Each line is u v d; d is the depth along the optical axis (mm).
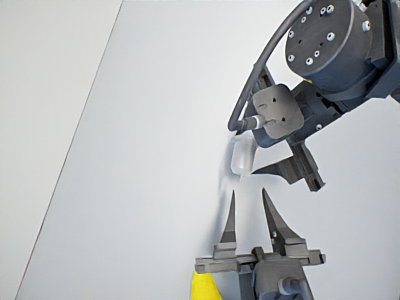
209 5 508
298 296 202
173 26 501
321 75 193
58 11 349
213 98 476
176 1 510
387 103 474
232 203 327
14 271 400
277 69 486
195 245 433
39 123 369
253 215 441
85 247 433
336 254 430
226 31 499
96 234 437
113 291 422
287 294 189
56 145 422
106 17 469
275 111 227
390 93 195
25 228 400
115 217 441
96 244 434
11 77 303
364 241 434
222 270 297
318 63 187
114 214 442
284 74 484
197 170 454
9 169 336
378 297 419
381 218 440
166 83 482
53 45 356
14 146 335
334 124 467
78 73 430
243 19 503
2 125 308
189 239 435
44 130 384
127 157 459
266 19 503
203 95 477
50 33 345
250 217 441
